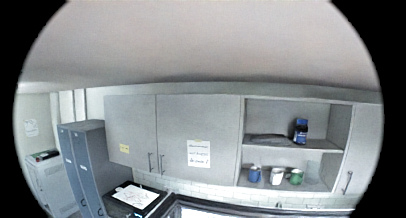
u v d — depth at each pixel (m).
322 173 0.905
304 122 0.812
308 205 1.036
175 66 0.583
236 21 0.202
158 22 0.208
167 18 0.196
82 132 1.077
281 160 1.067
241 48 0.336
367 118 0.610
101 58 0.396
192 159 0.979
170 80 1.121
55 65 0.398
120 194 1.189
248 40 0.279
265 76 0.761
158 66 0.576
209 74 0.795
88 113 1.706
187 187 1.390
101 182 1.188
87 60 0.399
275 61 0.429
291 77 0.712
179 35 0.267
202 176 0.976
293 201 1.094
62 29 0.179
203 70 0.674
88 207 1.287
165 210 0.481
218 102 0.874
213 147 0.923
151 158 1.084
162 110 0.994
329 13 0.133
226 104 0.862
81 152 1.121
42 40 0.199
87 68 0.516
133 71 0.671
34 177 1.747
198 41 0.301
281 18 0.174
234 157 0.891
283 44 0.277
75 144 1.138
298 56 0.345
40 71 0.446
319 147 0.772
